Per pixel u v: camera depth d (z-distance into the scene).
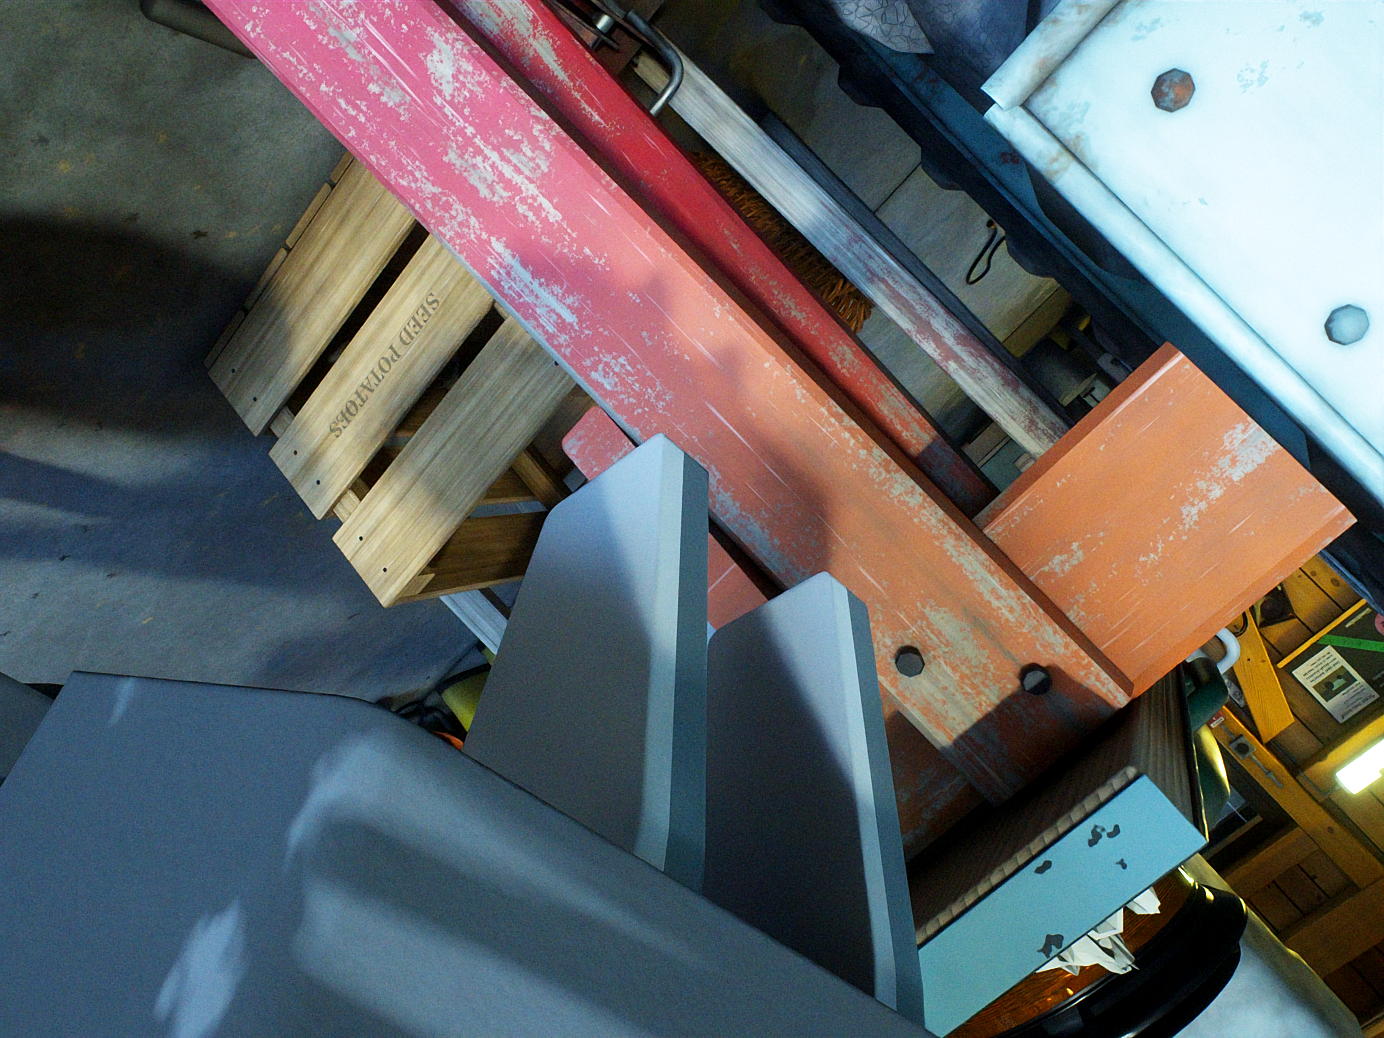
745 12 1.392
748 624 0.142
